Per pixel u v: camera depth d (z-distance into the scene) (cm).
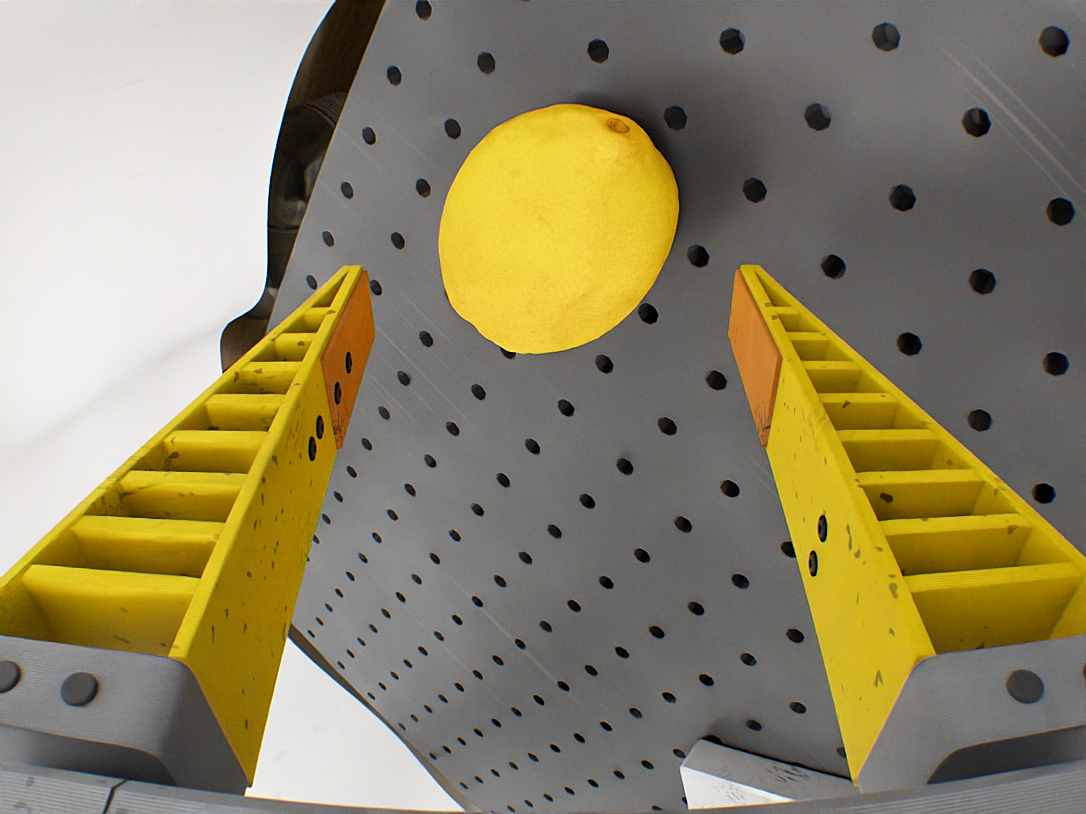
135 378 32.6
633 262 18.2
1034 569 9.3
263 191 30.0
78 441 32.7
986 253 17.0
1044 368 17.4
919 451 11.9
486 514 32.1
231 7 20.1
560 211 17.3
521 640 35.3
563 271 17.8
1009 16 14.3
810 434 12.4
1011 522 10.1
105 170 22.2
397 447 33.4
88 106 19.3
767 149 18.9
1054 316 16.7
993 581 9.2
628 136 17.6
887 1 15.6
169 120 22.9
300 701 49.0
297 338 14.4
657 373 24.1
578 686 34.6
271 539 11.3
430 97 23.8
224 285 31.0
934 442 11.8
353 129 26.2
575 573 30.8
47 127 18.5
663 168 18.5
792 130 18.3
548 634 33.9
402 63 23.7
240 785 9.3
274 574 11.3
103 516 10.2
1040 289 16.6
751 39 17.7
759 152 19.1
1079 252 15.7
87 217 23.0
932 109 16.2
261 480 11.0
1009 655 8.1
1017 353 17.6
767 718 28.8
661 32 18.9
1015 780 6.3
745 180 19.6
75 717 7.4
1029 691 7.6
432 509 34.1
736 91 18.6
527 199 17.5
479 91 22.7
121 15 16.8
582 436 27.1
